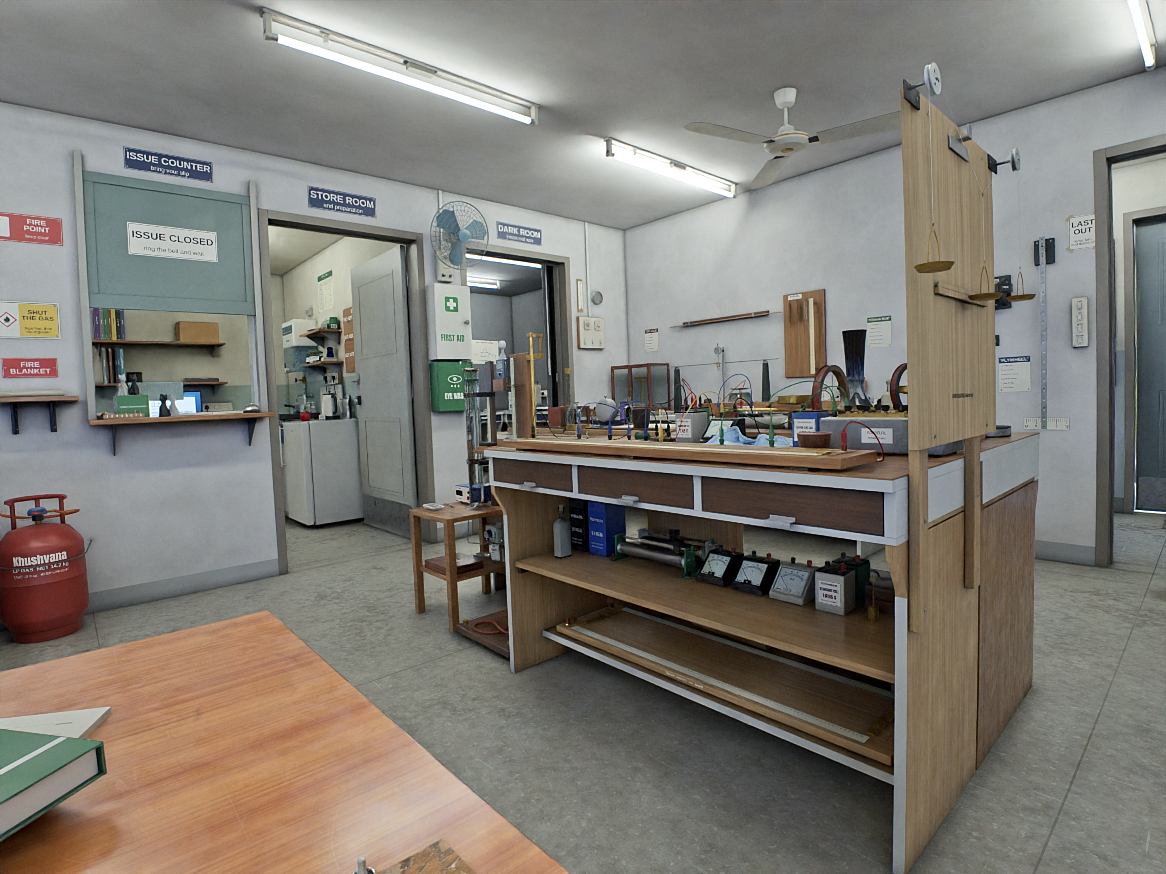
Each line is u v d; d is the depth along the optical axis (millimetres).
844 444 1233
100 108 2744
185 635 546
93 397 2843
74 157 2775
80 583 2617
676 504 1458
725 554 1794
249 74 2545
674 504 1462
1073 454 3047
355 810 302
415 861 264
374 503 4670
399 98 2827
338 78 2621
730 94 2912
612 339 5239
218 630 557
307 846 277
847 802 1373
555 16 2255
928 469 1183
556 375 5014
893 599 1463
